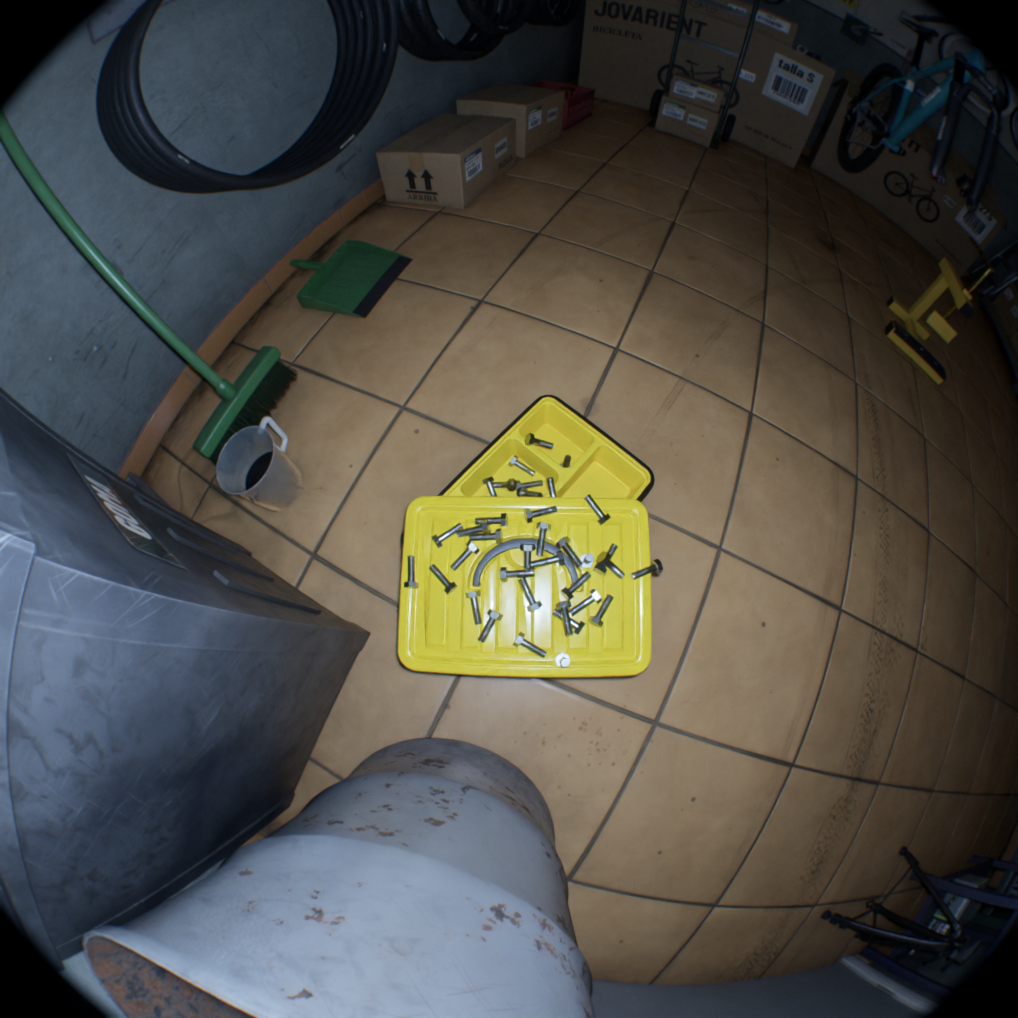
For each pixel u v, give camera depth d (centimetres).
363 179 94.2
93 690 12.3
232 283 75.8
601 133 129.4
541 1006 9.9
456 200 98.5
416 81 79.1
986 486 75.9
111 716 13.7
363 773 42.7
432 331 83.9
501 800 40.7
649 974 39.2
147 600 16.3
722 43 87.1
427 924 14.8
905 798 47.9
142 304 41.0
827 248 108.1
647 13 86.1
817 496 72.7
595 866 50.5
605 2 86.5
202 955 5.4
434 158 84.9
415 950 12.0
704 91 103.9
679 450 75.2
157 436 73.7
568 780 56.2
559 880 31.7
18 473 10.8
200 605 21.3
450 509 53.8
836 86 83.4
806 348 86.9
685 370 81.7
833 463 75.6
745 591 66.4
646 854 50.9
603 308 87.0
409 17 45.6
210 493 71.2
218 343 81.0
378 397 78.4
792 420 78.6
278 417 76.9
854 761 53.7
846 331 91.1
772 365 83.7
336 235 98.5
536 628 49.3
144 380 64.0
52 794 7.0
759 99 110.5
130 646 15.4
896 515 71.6
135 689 16.0
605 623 49.2
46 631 9.0
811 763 54.8
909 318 94.1
